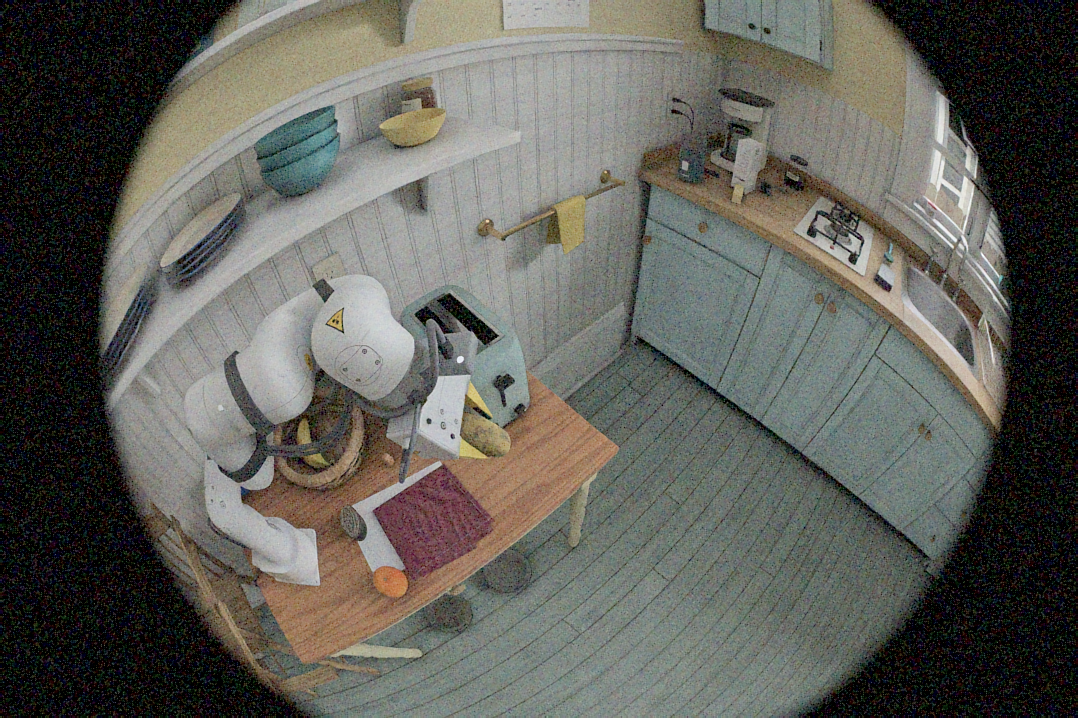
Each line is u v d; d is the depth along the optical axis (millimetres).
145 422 420
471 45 648
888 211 1072
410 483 705
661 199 1370
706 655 914
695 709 727
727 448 1547
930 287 942
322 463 678
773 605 1009
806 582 1042
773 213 1137
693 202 1271
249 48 320
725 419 1650
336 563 562
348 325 294
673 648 962
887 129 879
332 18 413
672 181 1256
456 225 930
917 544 846
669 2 916
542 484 713
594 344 1718
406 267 888
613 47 903
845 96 966
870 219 1172
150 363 420
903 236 1054
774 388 1372
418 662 911
